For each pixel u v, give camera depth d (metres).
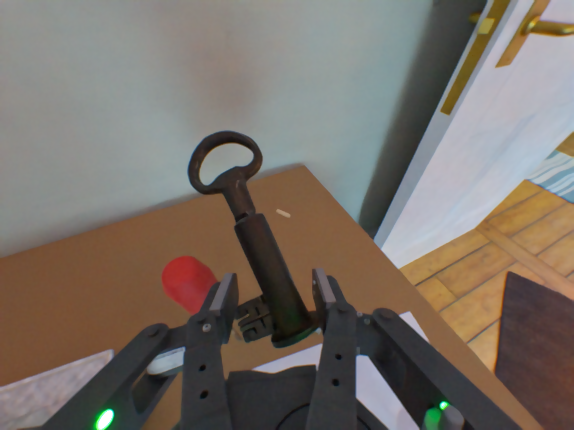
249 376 0.075
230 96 0.390
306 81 0.433
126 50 0.294
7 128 0.294
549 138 0.843
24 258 0.371
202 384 0.066
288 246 0.385
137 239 0.396
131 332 0.295
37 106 0.292
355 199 0.824
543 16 0.352
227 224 0.419
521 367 0.877
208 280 0.150
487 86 0.413
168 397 0.250
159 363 0.090
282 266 0.136
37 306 0.318
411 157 0.799
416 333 0.088
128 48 0.293
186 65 0.333
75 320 0.306
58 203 0.383
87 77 0.295
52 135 0.319
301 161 0.571
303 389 0.069
